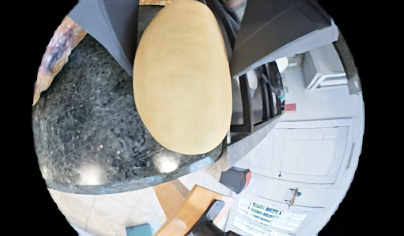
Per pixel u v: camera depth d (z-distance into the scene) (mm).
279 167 1019
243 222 1337
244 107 124
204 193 167
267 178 1142
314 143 606
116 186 52
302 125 772
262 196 1154
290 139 928
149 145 74
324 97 468
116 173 53
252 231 1029
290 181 805
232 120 165
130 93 66
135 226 502
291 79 853
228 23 118
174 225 114
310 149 648
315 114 611
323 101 489
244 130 126
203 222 145
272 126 361
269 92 257
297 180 715
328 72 183
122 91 62
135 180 62
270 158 1165
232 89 172
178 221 121
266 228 790
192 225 139
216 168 1425
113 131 56
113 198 506
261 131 234
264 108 190
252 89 235
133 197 652
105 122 52
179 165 90
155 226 679
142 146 71
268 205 999
